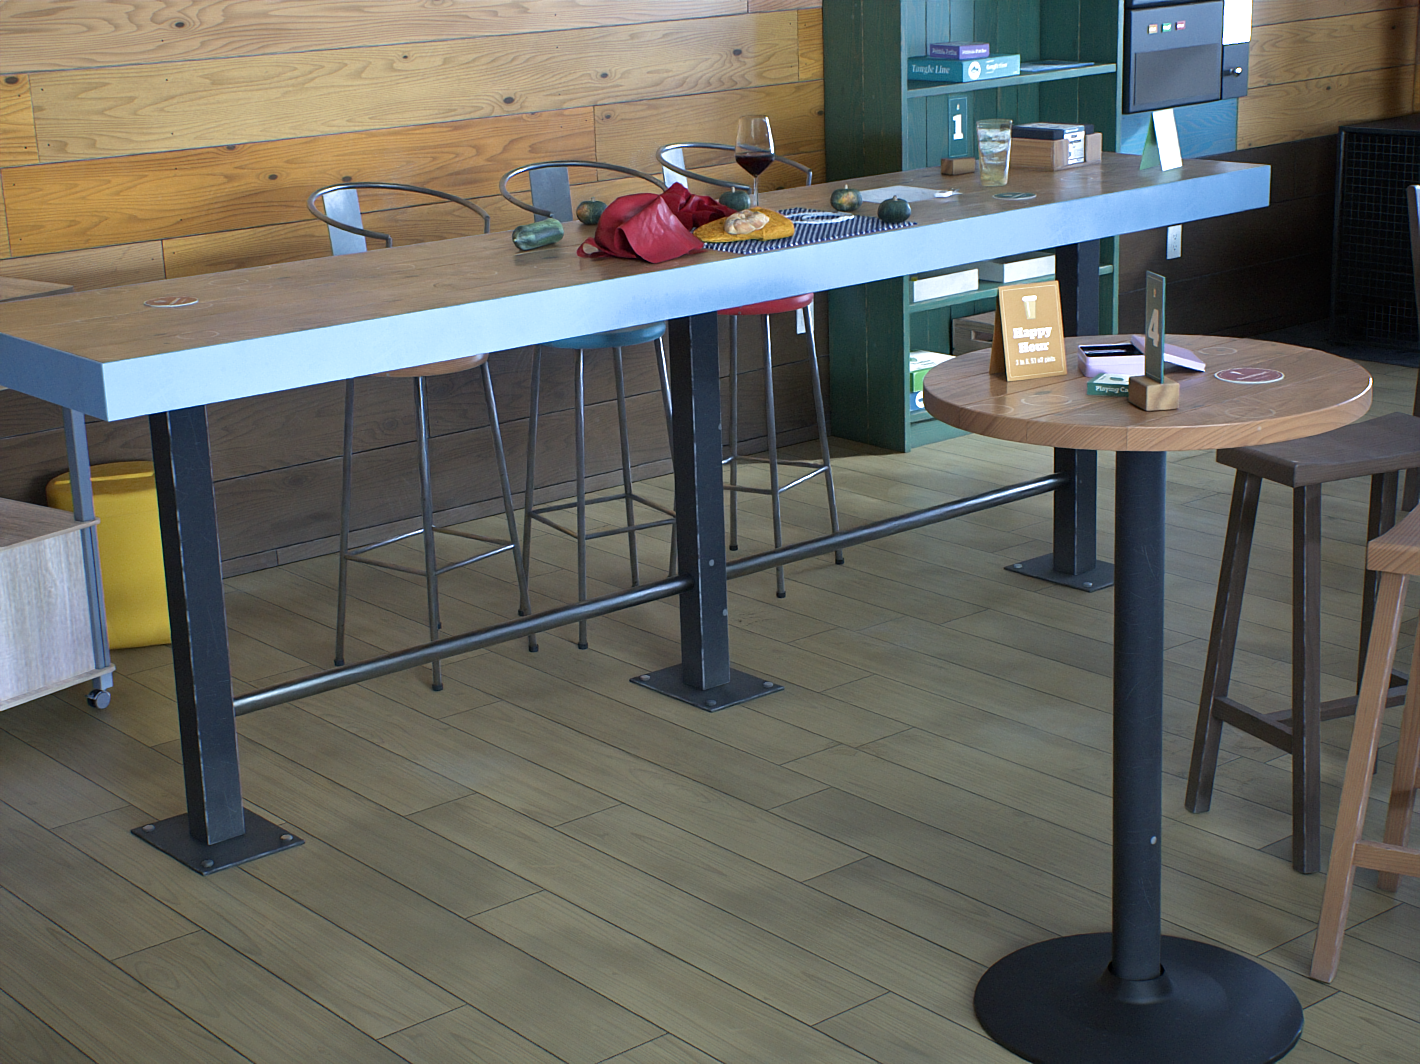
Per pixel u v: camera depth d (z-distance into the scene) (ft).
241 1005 13.191
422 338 14.398
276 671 18.655
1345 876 12.837
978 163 20.164
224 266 20.605
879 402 24.874
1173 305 28.837
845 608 19.695
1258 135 29.243
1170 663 18.108
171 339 13.725
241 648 19.243
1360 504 22.223
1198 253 28.952
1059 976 12.983
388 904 14.381
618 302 15.304
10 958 13.896
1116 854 12.507
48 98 19.354
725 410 24.563
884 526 18.795
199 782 15.214
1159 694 12.244
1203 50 26.778
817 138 24.689
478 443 22.647
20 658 17.352
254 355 13.692
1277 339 29.555
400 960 13.643
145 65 19.827
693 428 17.254
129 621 19.250
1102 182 18.726
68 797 16.269
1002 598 19.814
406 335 14.321
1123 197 18.230
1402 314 30.755
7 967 13.785
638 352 23.691
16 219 19.365
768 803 15.688
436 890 14.549
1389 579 12.415
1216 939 13.561
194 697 15.032
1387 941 13.490
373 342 14.183
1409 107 31.064
